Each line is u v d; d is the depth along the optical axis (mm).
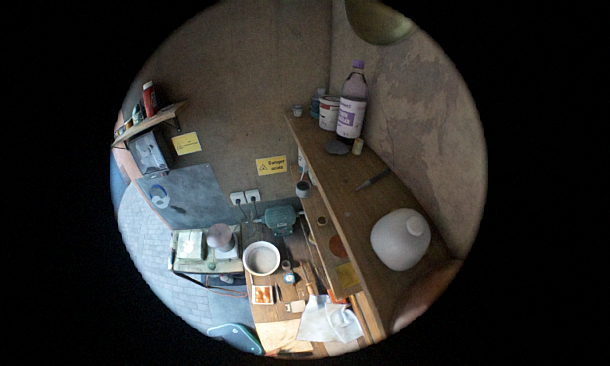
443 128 209
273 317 612
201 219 1042
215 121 640
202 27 333
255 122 702
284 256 931
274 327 557
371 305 163
